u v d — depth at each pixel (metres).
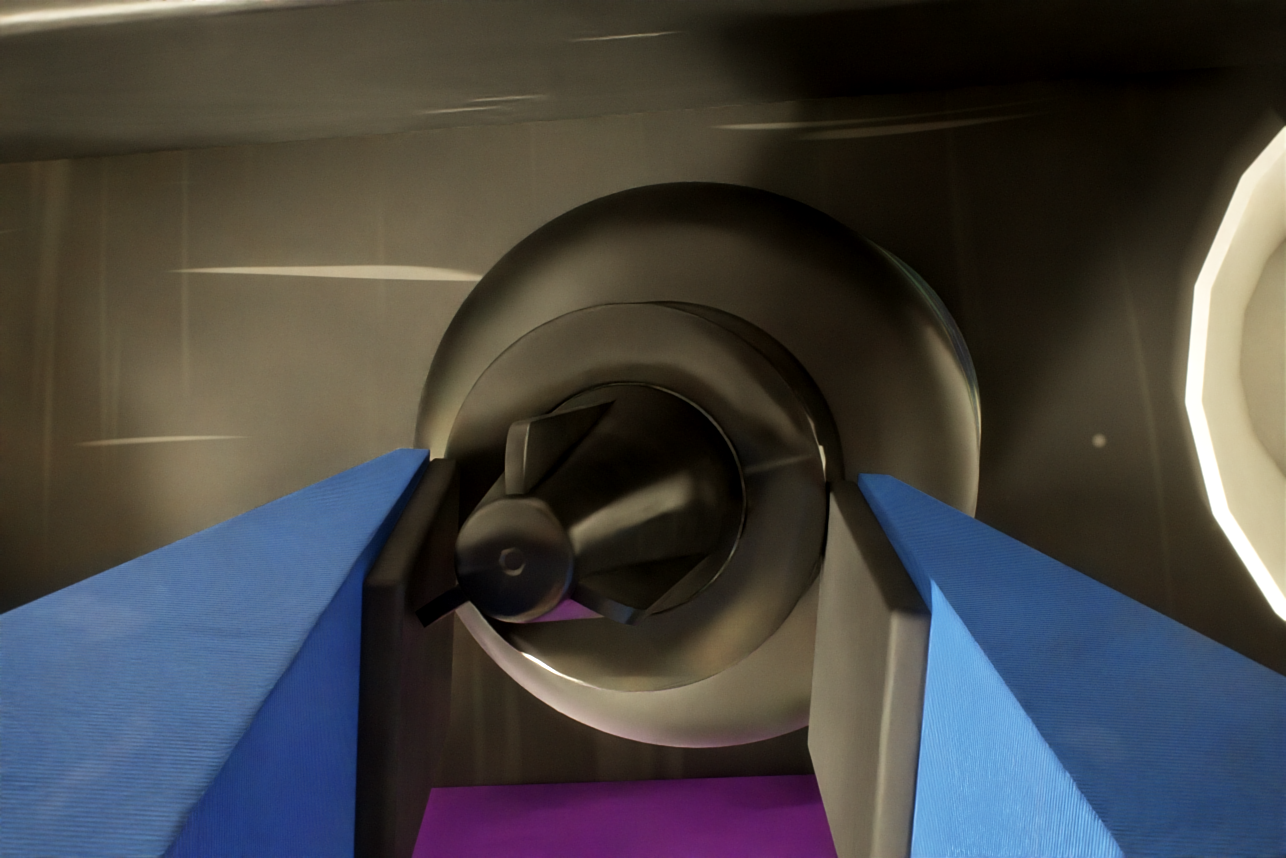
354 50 0.165
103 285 0.242
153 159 0.240
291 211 0.237
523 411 0.126
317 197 0.236
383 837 0.096
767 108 0.226
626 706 0.146
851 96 0.224
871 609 0.101
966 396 0.145
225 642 0.076
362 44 0.162
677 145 0.228
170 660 0.073
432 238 0.234
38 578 0.246
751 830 0.206
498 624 0.127
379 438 0.237
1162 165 0.219
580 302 0.142
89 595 0.082
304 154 0.236
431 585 0.109
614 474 0.104
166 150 0.236
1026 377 0.223
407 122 0.222
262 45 0.160
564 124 0.231
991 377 0.224
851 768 0.106
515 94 0.202
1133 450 0.222
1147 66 0.210
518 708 0.236
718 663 0.125
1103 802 0.063
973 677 0.083
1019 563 0.100
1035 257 0.222
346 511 0.103
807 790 0.222
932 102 0.223
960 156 0.223
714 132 0.227
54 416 0.244
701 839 0.204
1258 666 0.081
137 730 0.064
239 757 0.064
